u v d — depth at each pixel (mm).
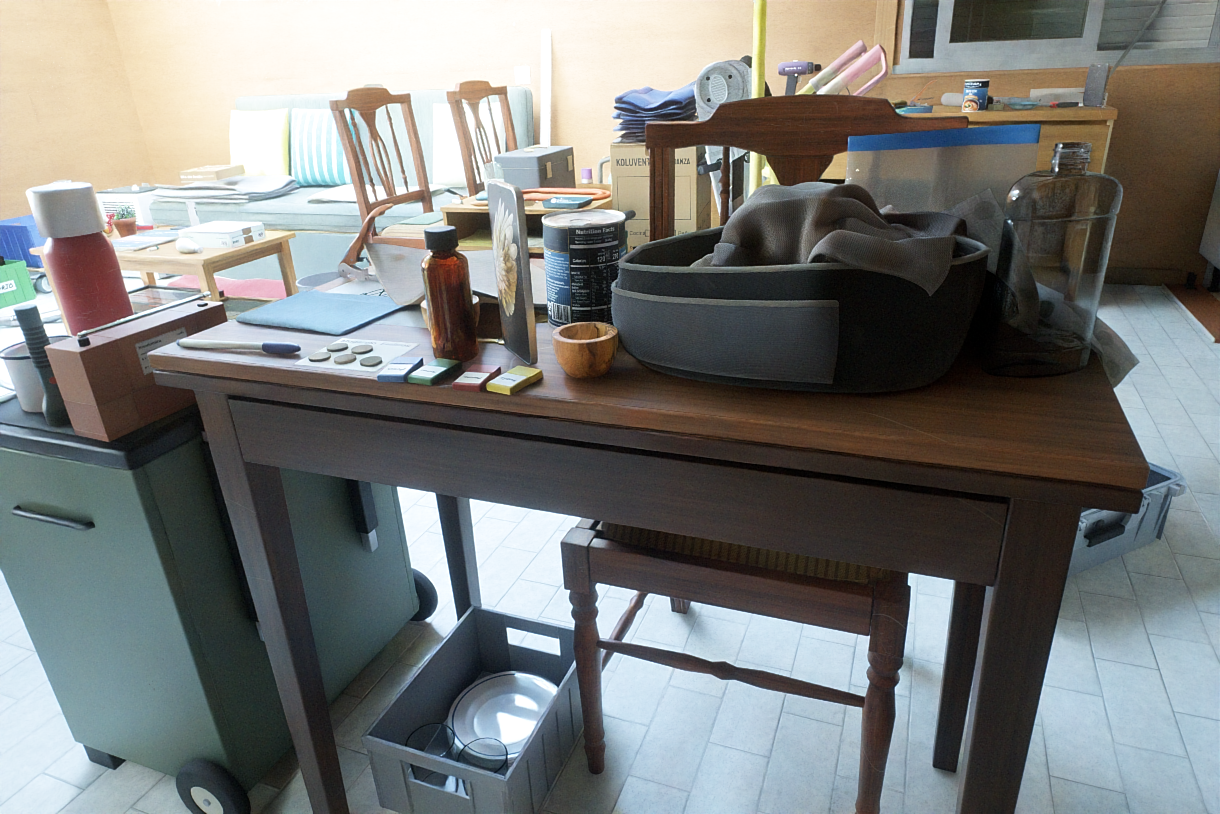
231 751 1128
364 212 2977
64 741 1335
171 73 4885
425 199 3324
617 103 2510
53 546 1062
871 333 620
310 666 1033
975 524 606
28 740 1341
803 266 606
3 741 1341
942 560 628
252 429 856
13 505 1057
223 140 4944
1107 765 1200
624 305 704
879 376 635
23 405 1040
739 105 1187
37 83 4523
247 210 3915
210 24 4646
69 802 1221
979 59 3354
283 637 987
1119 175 3342
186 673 1068
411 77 4322
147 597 1029
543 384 709
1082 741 1243
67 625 1132
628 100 2479
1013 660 640
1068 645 1440
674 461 681
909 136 804
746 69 2699
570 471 725
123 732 1200
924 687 1361
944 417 610
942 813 1138
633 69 3884
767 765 1227
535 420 694
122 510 972
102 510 987
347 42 4377
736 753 1251
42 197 1001
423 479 795
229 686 1111
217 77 4775
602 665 1188
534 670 1384
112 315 1077
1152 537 1699
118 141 5006
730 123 1200
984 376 681
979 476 572
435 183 4085
